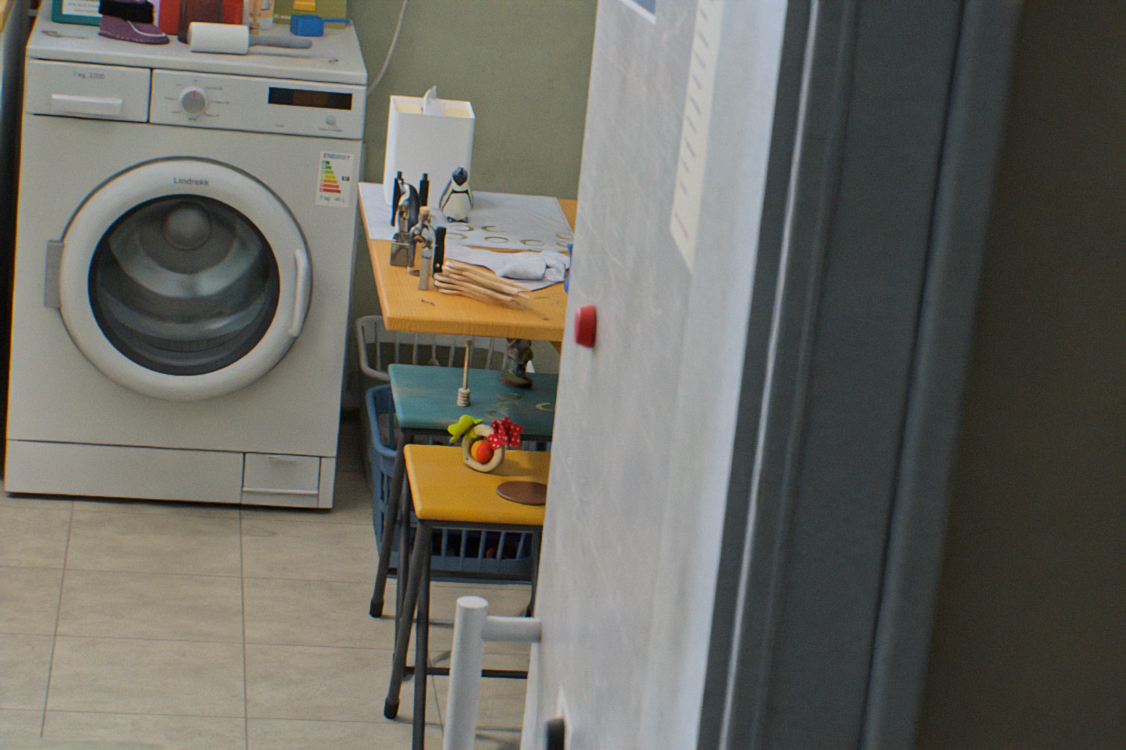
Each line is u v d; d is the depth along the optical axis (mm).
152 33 5179
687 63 1603
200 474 5321
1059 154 1262
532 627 2039
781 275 1241
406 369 4796
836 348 1251
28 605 4794
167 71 5091
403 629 4348
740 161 1294
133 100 5093
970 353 1253
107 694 4483
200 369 5229
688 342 1392
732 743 1298
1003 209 1265
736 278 1286
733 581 1292
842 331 1250
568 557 1933
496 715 4584
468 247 4430
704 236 1368
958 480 1299
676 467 1403
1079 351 1291
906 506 1269
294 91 5140
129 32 5176
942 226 1235
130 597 4882
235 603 4912
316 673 4661
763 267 1251
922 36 1218
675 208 1608
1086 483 1311
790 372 1251
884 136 1227
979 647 1325
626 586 1694
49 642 4653
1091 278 1282
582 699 1833
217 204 5152
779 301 1243
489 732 4517
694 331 1378
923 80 1223
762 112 1252
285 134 5171
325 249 5239
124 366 5186
